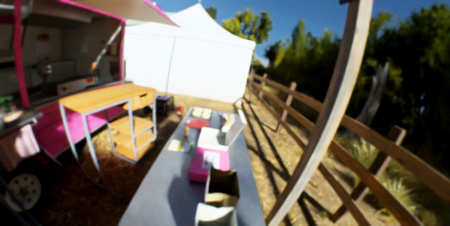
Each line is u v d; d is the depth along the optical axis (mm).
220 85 5248
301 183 823
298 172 828
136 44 4509
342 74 576
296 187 835
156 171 686
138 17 1534
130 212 443
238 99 5481
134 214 441
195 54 4787
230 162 889
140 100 1534
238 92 5377
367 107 3100
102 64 2102
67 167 1227
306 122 2334
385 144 923
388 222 1122
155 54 4705
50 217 660
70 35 1791
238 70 5057
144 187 574
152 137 1970
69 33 1771
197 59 4860
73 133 1304
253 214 562
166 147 897
